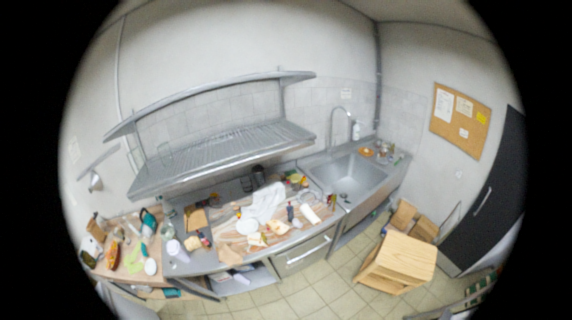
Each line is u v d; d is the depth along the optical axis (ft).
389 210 5.850
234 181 3.442
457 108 1.987
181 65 1.740
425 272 1.543
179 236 2.037
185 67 1.815
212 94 2.400
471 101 1.335
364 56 3.714
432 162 3.519
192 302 2.144
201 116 2.475
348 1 2.134
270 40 2.390
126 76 0.926
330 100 3.864
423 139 3.717
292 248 2.584
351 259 4.170
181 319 1.205
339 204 2.918
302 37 2.640
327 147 4.589
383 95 4.729
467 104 1.536
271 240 2.259
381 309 2.018
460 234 1.740
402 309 1.619
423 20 1.293
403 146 4.631
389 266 2.162
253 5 1.682
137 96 1.375
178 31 1.240
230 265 1.702
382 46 3.632
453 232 2.077
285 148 2.256
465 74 1.147
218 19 1.567
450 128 2.493
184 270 1.428
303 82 3.249
